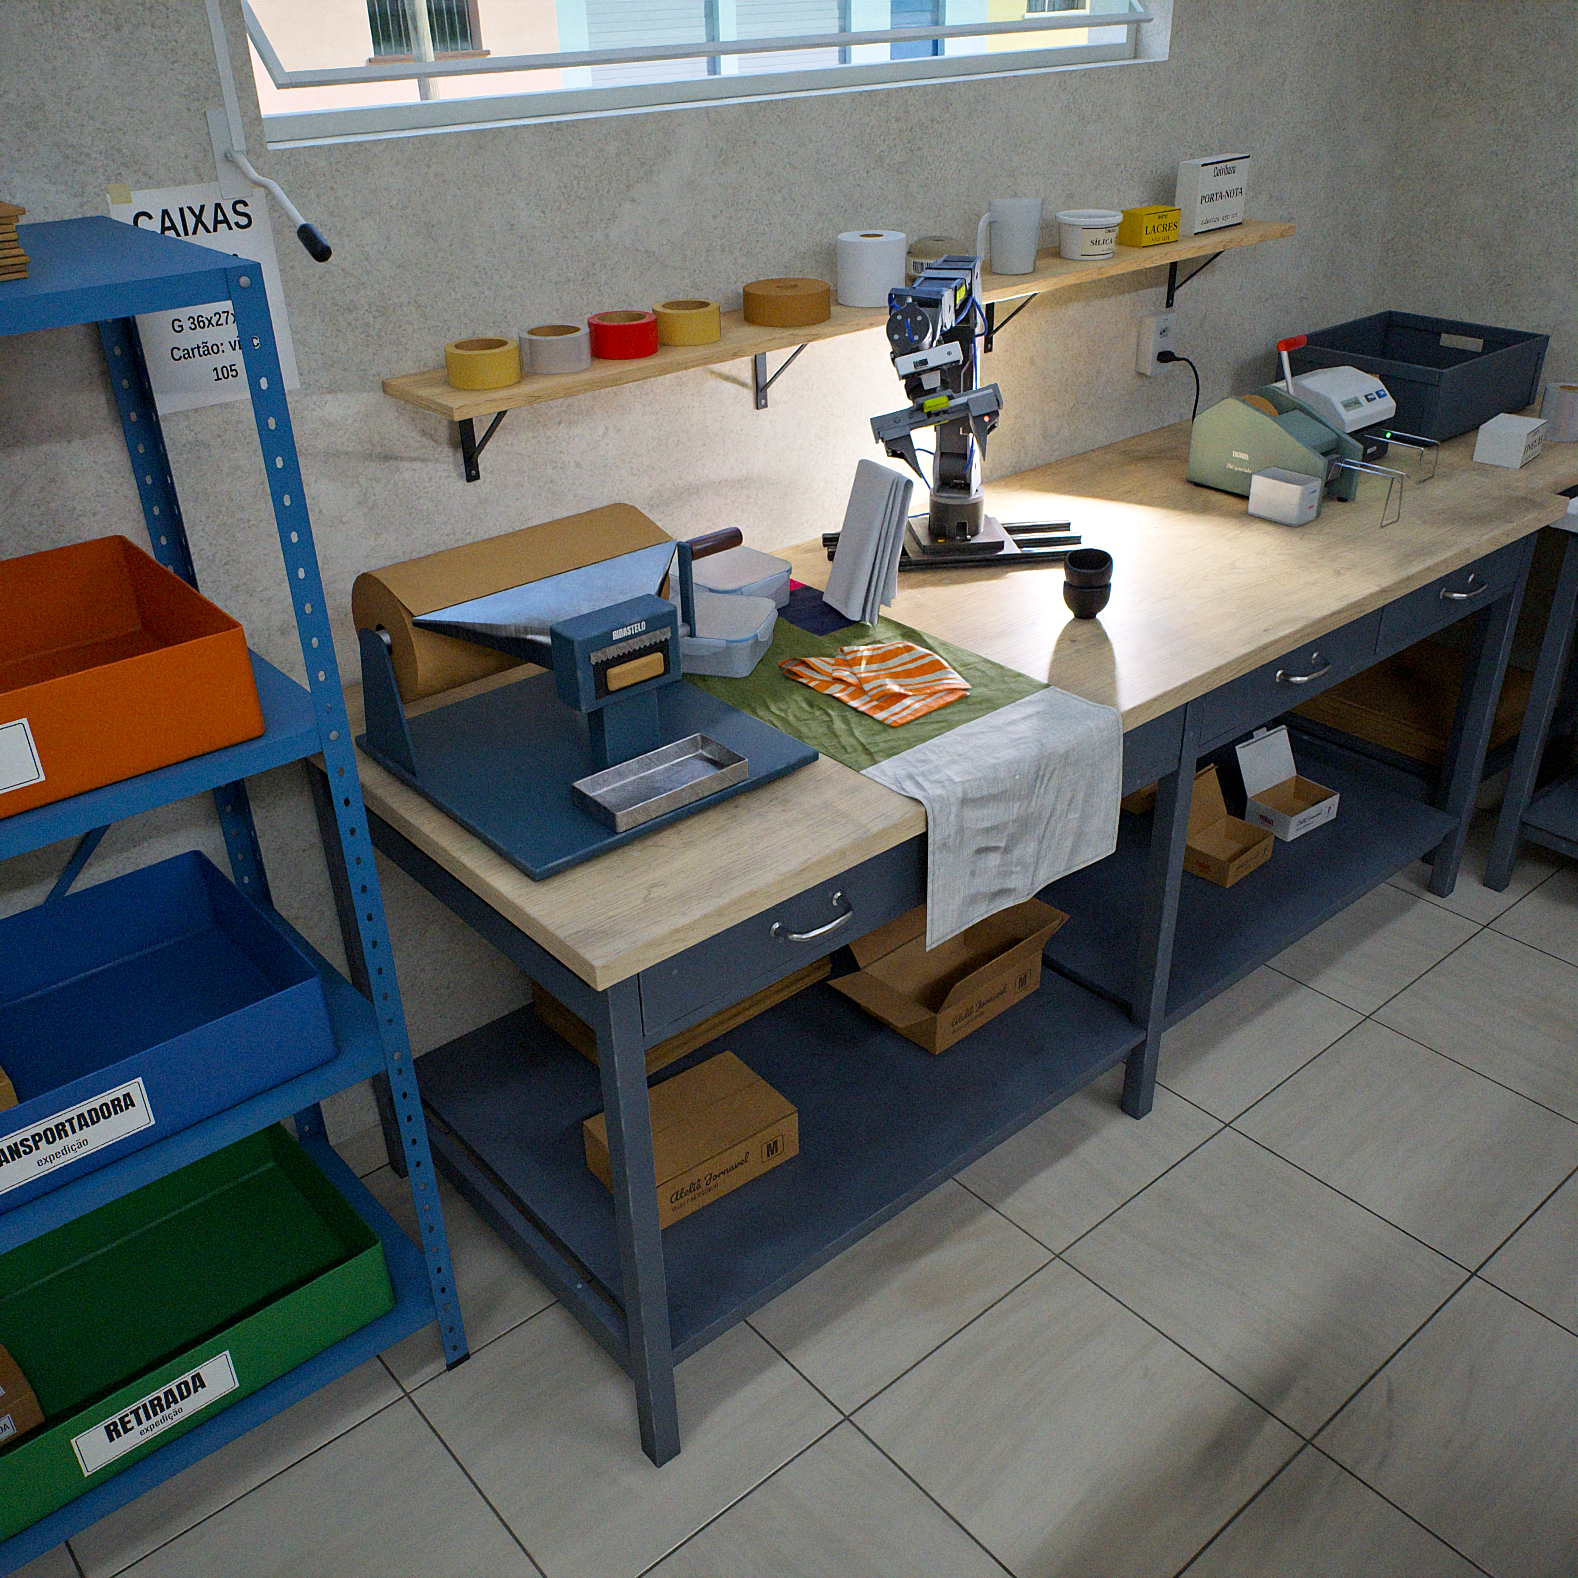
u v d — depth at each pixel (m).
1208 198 2.865
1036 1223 2.406
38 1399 1.983
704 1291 2.044
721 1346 2.209
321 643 1.620
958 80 2.525
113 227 1.649
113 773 1.543
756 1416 2.102
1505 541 2.649
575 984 1.709
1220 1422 2.075
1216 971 2.649
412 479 2.131
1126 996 2.593
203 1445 1.930
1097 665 2.174
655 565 1.907
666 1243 2.122
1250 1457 2.026
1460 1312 2.230
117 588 1.866
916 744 1.970
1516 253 3.331
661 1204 2.122
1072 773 1.999
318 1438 2.088
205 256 1.470
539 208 2.105
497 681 2.175
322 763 2.011
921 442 2.782
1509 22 3.183
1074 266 2.635
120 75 1.707
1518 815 3.104
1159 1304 2.257
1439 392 2.981
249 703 1.611
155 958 2.064
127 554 1.843
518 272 2.120
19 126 1.660
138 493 1.890
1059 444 3.047
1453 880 3.179
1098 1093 2.674
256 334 1.454
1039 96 2.655
